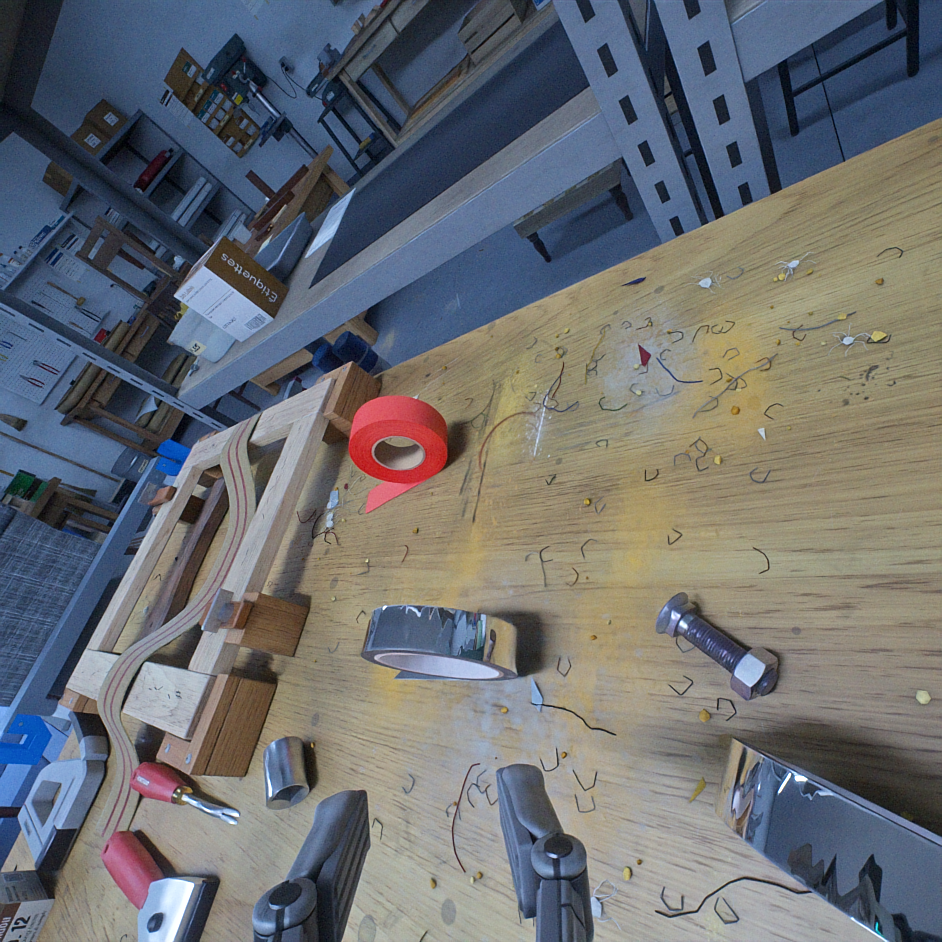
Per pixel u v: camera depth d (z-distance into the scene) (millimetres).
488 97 583
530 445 420
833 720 215
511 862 116
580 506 356
